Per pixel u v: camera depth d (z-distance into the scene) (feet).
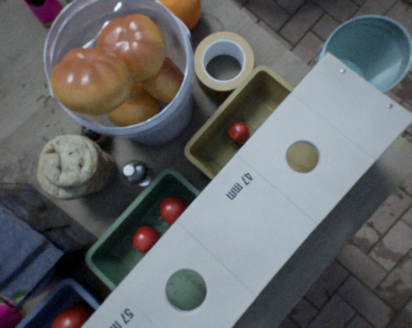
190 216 1.345
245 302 1.298
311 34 4.723
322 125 1.364
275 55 1.918
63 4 2.009
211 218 1.341
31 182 1.896
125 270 1.783
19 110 1.948
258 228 1.328
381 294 4.293
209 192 1.353
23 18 2.007
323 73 1.389
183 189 1.835
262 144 1.366
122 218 1.653
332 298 4.308
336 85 1.381
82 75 1.146
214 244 1.328
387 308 4.276
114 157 1.892
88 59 1.211
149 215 1.838
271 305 1.762
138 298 1.318
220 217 1.339
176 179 1.735
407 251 4.334
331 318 4.283
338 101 1.373
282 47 1.922
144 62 1.360
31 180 1.898
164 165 1.874
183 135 1.889
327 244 1.784
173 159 1.875
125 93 1.233
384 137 1.347
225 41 1.777
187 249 1.331
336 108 1.370
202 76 1.754
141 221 1.836
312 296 4.319
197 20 1.837
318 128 1.363
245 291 1.303
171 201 1.684
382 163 1.821
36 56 1.980
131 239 1.828
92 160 1.540
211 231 1.335
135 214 1.733
